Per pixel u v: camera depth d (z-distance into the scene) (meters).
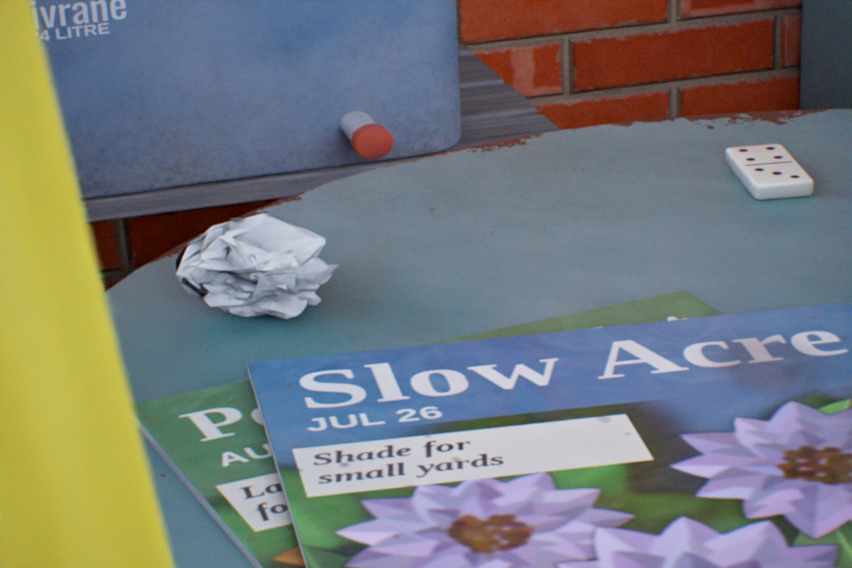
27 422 0.068
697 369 0.774
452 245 0.906
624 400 0.755
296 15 1.723
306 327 0.840
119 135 1.728
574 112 2.231
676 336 0.799
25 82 0.061
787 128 1.016
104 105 1.714
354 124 1.751
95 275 0.065
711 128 1.019
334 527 0.684
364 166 1.793
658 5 2.201
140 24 1.693
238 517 0.701
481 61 2.025
